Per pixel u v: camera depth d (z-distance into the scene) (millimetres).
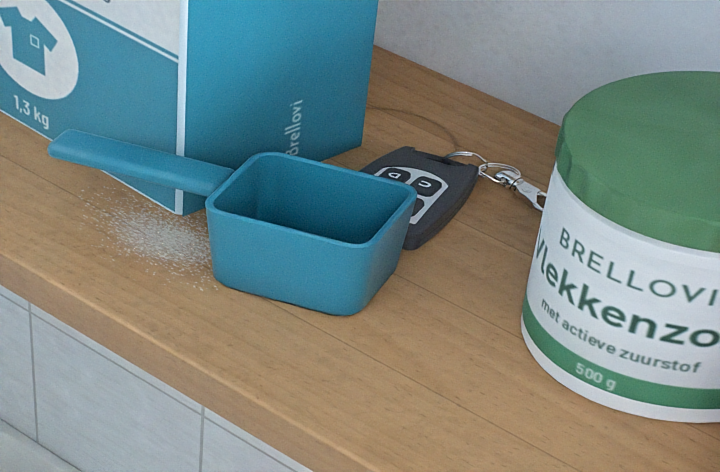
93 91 684
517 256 681
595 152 568
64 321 660
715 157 570
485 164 714
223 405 618
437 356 628
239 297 649
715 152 573
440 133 752
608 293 576
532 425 601
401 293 658
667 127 584
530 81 780
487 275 670
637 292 569
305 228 672
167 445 1143
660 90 603
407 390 612
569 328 599
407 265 672
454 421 600
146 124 670
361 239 666
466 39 791
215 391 616
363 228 663
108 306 640
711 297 561
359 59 701
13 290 672
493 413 605
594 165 562
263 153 655
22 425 1264
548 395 615
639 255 559
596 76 753
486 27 780
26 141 727
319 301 637
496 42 781
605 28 736
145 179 647
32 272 656
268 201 670
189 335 629
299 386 610
